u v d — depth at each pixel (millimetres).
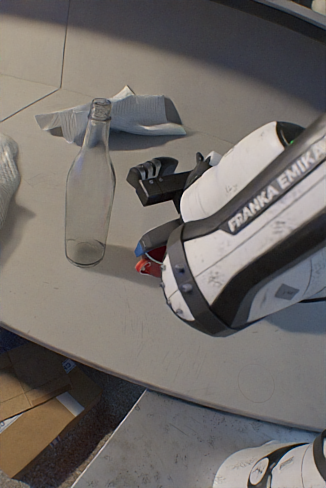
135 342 464
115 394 1278
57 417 1004
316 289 274
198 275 220
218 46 857
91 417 1177
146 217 674
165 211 704
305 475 231
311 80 847
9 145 724
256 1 607
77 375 1143
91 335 453
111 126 842
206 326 224
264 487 274
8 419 942
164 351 466
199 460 392
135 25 867
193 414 443
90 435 1121
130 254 589
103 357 434
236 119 1005
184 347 479
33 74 1056
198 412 447
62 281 507
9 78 1058
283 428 451
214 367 465
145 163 720
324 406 449
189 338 493
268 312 249
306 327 565
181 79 959
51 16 890
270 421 432
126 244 604
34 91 1009
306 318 582
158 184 421
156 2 805
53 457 1016
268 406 434
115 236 612
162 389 426
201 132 1064
